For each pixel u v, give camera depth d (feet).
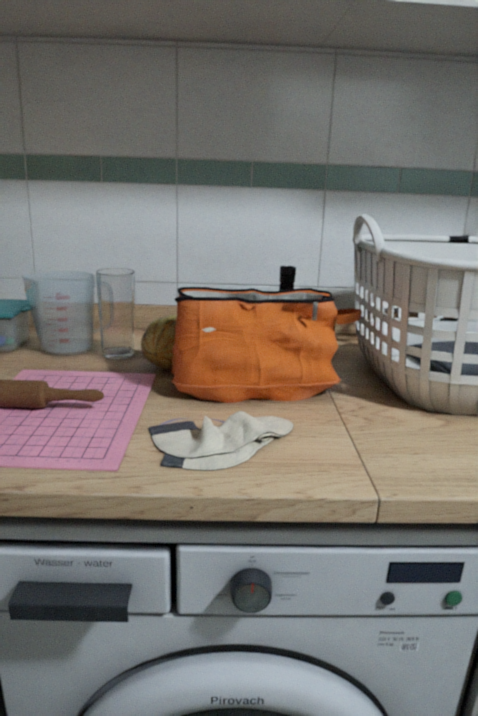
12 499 1.770
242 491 1.816
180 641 2.073
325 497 1.801
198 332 2.424
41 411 2.343
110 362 3.005
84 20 2.774
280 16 2.603
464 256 3.254
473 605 2.035
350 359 3.206
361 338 2.941
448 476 1.952
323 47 3.183
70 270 3.604
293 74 3.247
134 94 3.262
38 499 1.773
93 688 2.146
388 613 2.036
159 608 1.998
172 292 3.670
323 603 2.011
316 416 2.415
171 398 2.552
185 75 3.234
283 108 3.308
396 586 1.993
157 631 2.054
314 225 3.546
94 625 2.037
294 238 3.571
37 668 2.105
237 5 2.458
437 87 3.287
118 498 1.778
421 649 2.119
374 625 2.070
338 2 2.358
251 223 3.532
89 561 1.920
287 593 1.991
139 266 3.607
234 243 3.572
